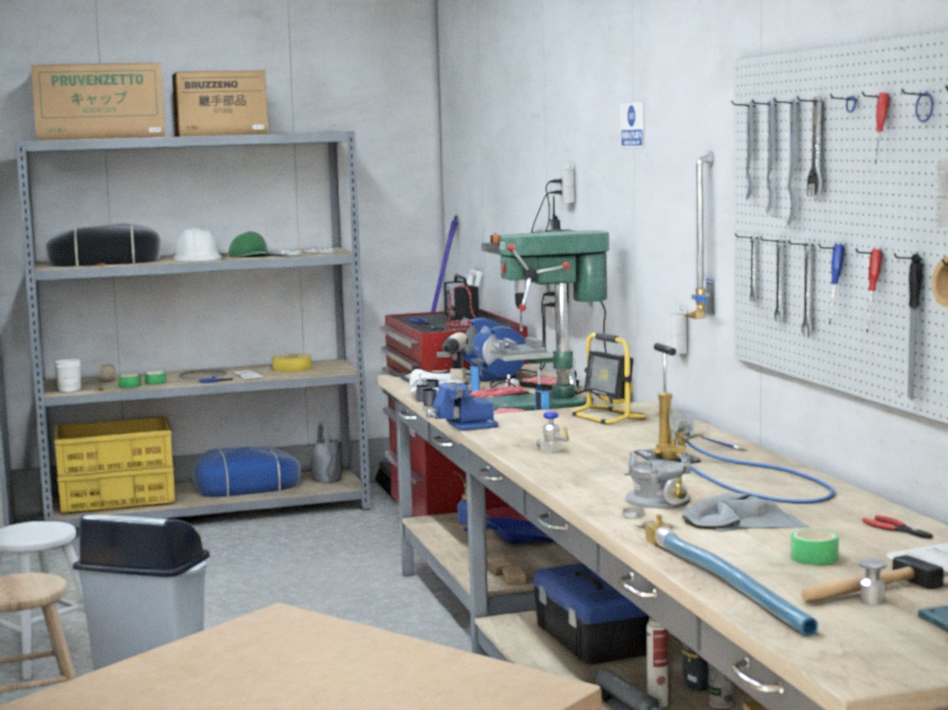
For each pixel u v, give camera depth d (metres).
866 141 3.415
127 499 6.683
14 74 6.722
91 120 6.395
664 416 3.911
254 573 5.964
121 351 7.045
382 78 7.222
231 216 7.105
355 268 6.756
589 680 4.028
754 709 3.058
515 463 3.897
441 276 7.154
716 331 4.349
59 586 4.350
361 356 6.824
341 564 6.058
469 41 6.717
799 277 3.778
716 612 2.650
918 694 2.250
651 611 3.111
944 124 3.106
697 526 3.222
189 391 6.618
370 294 7.362
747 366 4.163
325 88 7.147
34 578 4.444
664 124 4.615
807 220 3.716
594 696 3.235
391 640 3.596
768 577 2.838
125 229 6.587
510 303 6.378
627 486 3.607
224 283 7.141
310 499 6.855
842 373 3.599
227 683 3.360
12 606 4.211
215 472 6.838
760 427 4.112
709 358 4.410
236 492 6.876
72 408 7.016
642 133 4.785
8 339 6.884
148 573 4.378
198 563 4.483
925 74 3.161
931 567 2.737
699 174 4.291
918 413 3.283
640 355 4.949
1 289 6.842
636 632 4.178
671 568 2.916
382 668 3.410
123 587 4.429
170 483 6.722
